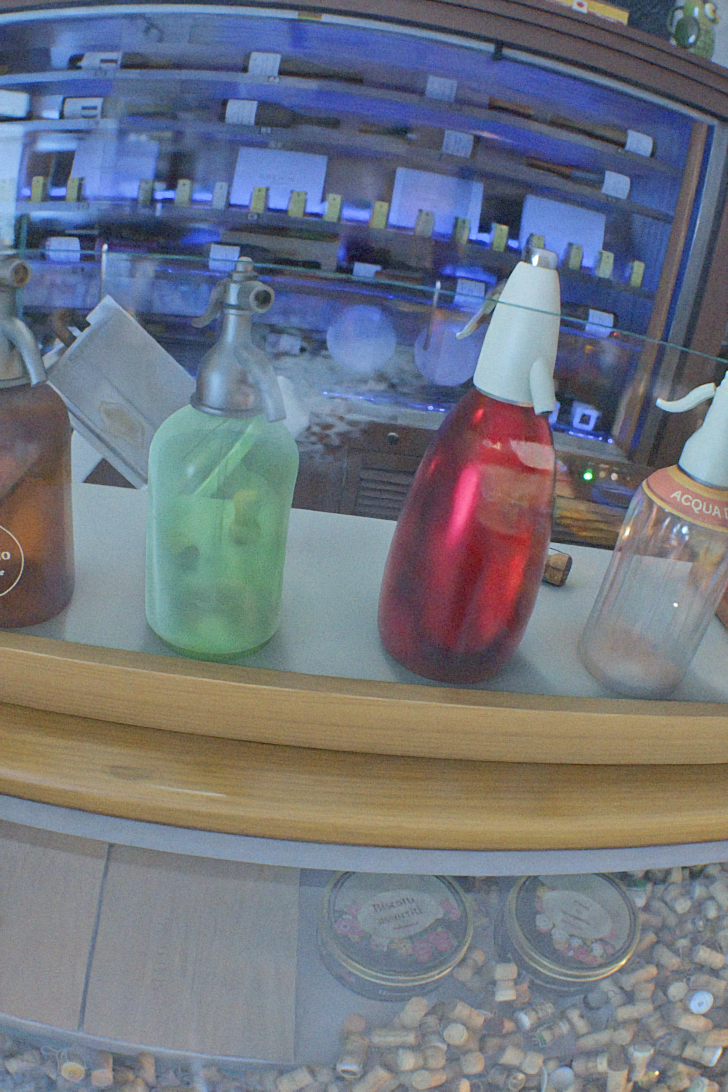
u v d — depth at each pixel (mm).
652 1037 622
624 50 1300
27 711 468
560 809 471
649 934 779
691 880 895
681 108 1428
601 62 1329
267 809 441
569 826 462
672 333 1748
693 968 732
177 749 469
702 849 547
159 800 433
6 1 1172
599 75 1398
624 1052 684
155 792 434
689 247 1632
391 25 1344
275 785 457
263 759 476
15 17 1246
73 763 437
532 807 471
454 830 454
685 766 524
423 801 464
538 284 414
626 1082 597
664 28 1761
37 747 441
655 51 1293
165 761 457
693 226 1605
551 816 466
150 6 1281
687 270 1656
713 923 790
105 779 433
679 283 1694
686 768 522
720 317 1716
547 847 469
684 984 675
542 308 419
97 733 466
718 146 1469
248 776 460
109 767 441
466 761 505
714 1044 611
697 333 1742
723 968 736
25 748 437
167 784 440
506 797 477
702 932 780
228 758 471
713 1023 659
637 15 1745
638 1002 659
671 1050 642
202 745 477
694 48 1326
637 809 477
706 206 1560
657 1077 610
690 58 1289
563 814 468
